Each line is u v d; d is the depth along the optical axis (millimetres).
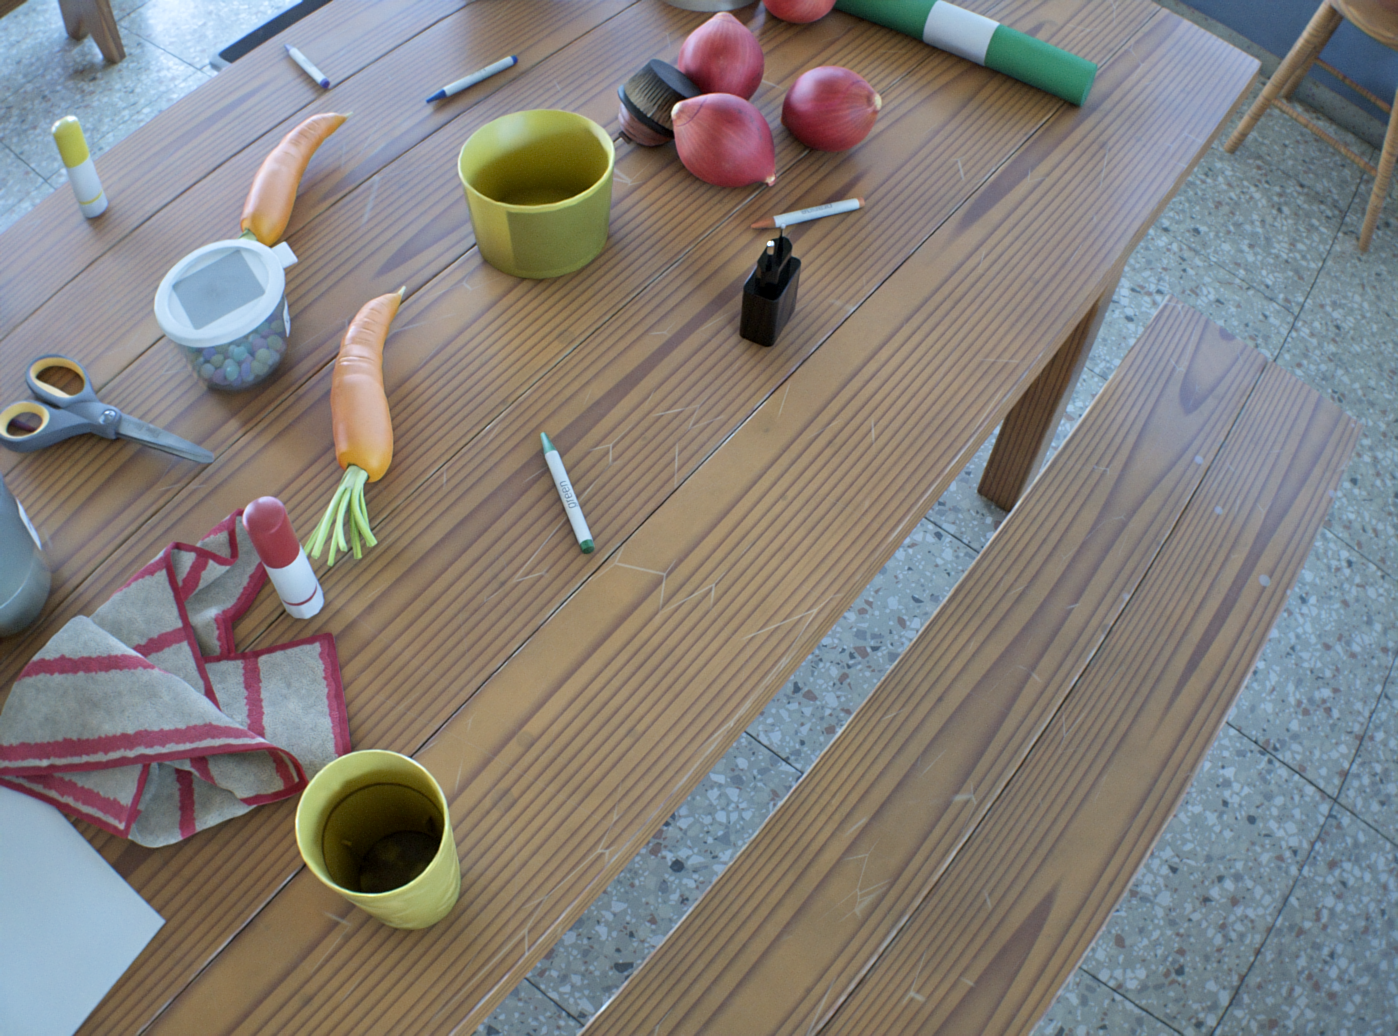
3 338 820
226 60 1261
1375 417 1776
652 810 643
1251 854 1373
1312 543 1096
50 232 883
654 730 669
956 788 956
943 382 811
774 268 773
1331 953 1291
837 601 717
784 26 1037
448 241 871
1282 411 1187
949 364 820
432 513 742
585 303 840
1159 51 1061
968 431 789
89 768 619
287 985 578
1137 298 1887
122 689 634
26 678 631
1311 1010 1250
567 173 886
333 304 836
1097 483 1126
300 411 783
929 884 912
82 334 820
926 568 1595
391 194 900
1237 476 1137
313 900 606
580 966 1297
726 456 771
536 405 790
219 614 689
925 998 860
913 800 950
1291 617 1564
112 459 758
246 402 786
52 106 2146
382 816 605
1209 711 995
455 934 601
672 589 718
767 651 698
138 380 796
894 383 809
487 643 695
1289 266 1961
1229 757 1448
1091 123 982
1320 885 1344
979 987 864
